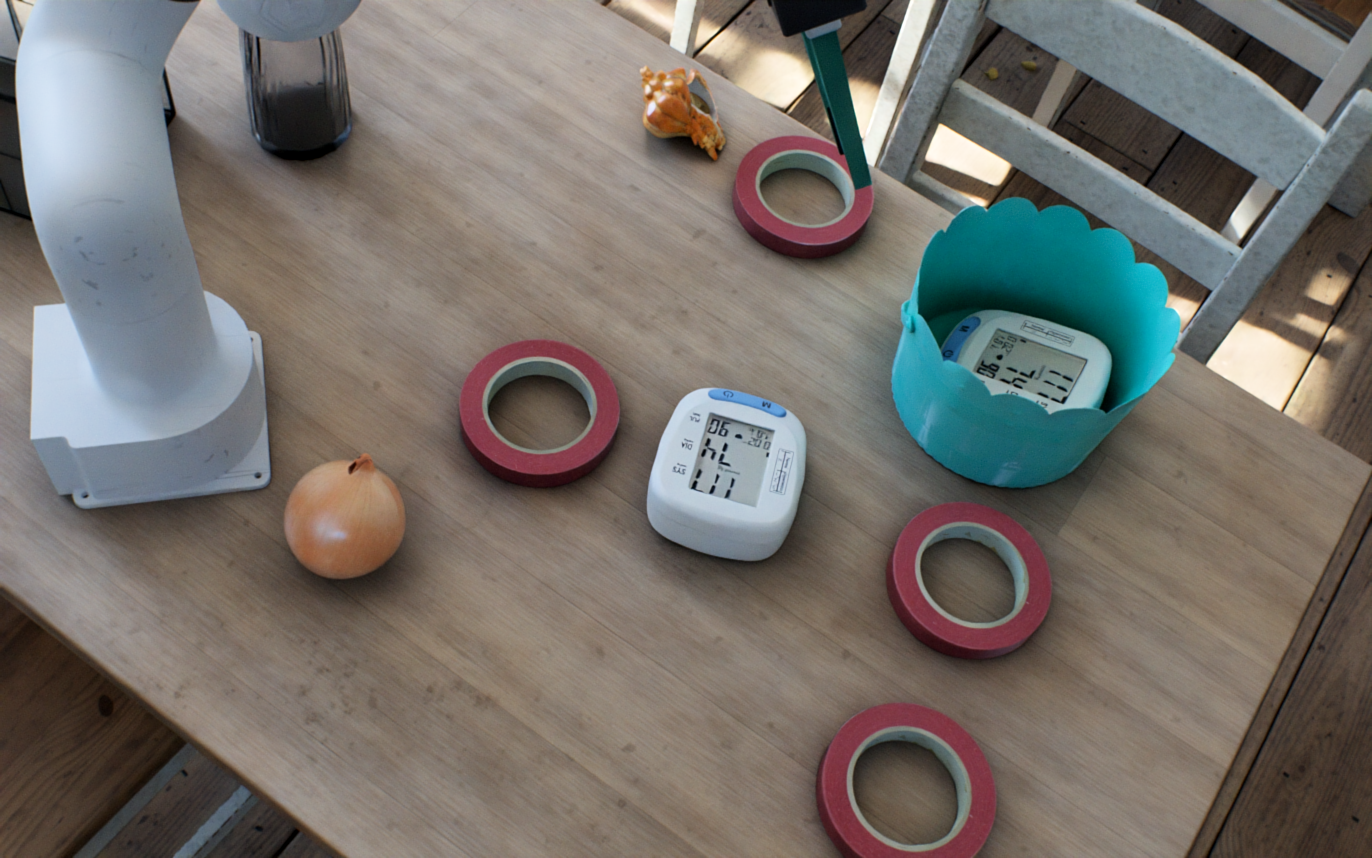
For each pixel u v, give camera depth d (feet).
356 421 3.427
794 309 3.775
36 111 2.645
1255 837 5.803
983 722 3.249
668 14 7.767
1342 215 7.680
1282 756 6.004
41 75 2.675
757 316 3.747
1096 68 4.148
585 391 3.515
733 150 4.032
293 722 3.035
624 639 3.234
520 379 3.550
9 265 3.519
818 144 3.999
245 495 3.289
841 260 3.881
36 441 3.028
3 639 4.016
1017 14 4.183
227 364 3.173
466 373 3.538
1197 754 3.279
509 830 2.981
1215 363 7.039
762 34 7.787
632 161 3.961
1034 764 3.213
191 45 3.963
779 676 3.239
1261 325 7.204
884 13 8.004
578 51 4.148
